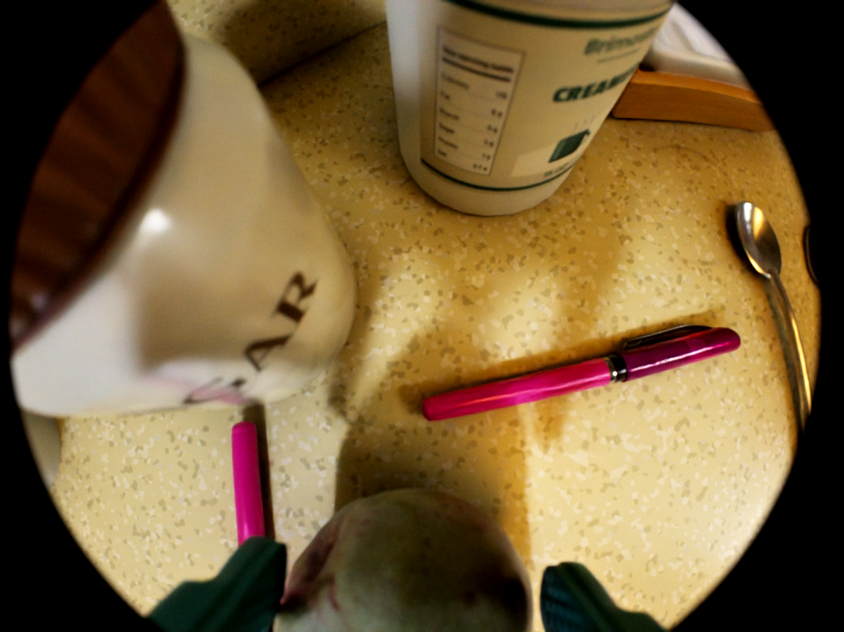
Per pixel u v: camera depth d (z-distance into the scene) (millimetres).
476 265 157
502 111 95
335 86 180
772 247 150
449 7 72
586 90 87
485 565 81
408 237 160
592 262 155
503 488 137
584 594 73
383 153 170
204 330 59
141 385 57
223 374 76
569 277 154
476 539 86
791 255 153
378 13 181
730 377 142
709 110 151
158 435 144
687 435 138
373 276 157
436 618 69
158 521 137
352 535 85
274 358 92
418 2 76
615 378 134
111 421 146
